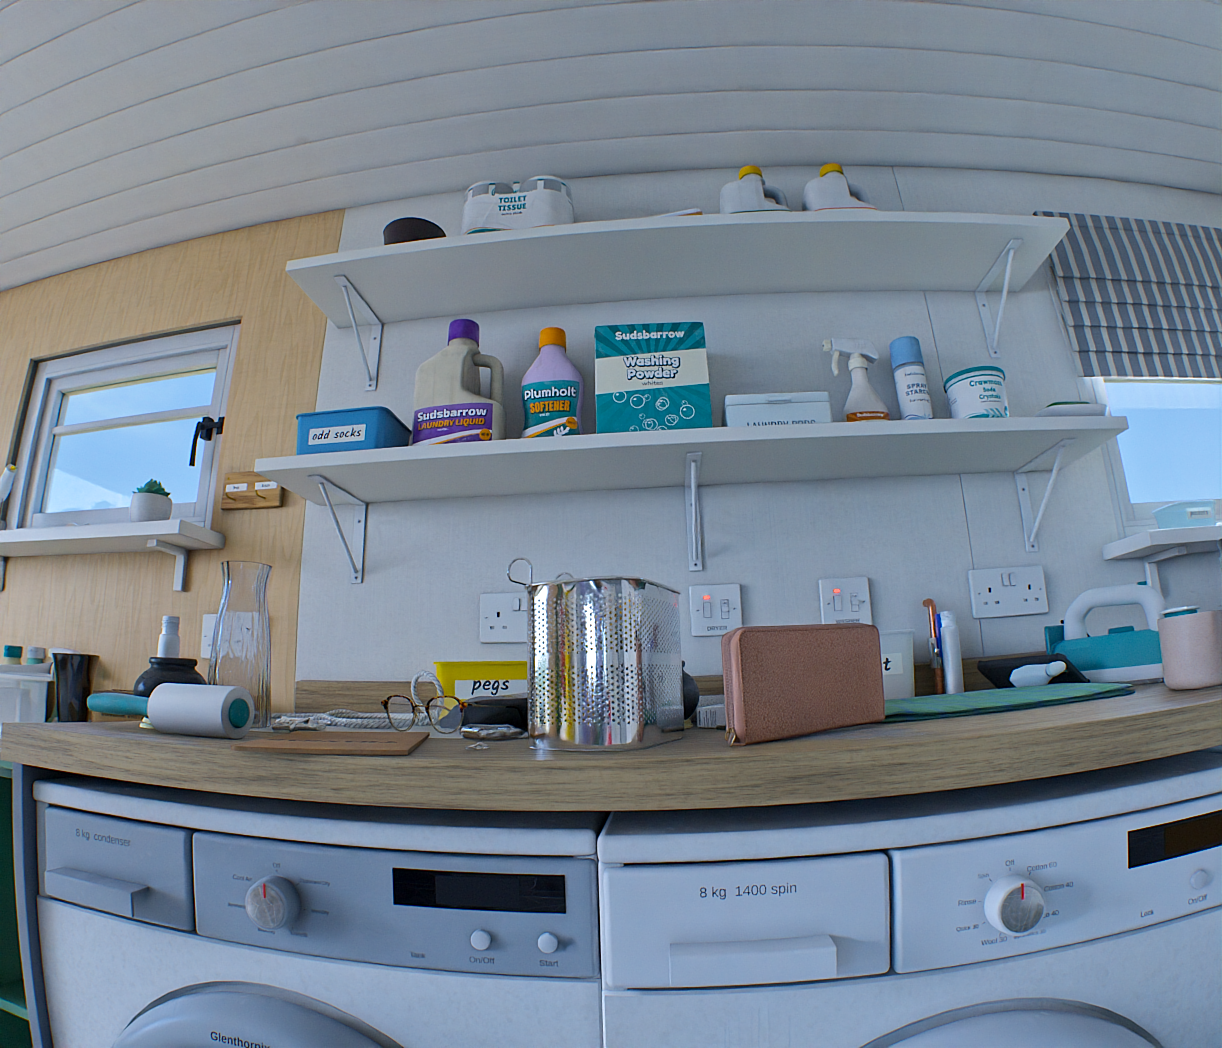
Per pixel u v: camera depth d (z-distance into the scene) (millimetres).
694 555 1120
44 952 499
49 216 1252
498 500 1188
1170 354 1129
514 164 1303
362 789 486
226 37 936
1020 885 420
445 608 1148
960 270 1146
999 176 1278
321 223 1383
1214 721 438
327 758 494
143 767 502
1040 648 1046
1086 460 1115
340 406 1262
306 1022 452
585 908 484
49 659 1190
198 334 1378
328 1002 479
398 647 1138
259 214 1371
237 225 1394
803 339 1216
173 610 1191
